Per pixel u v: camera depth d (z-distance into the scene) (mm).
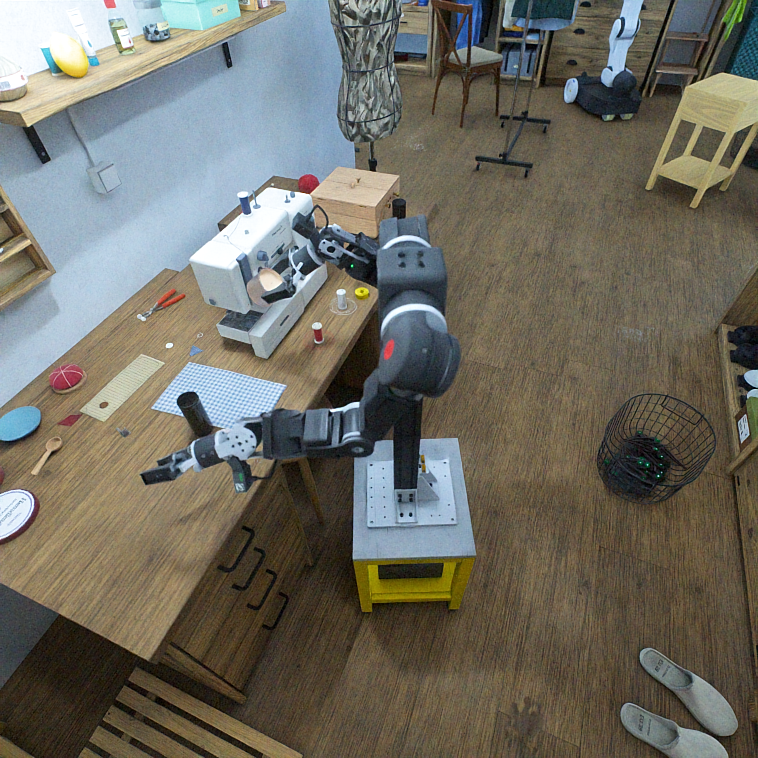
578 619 1533
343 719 1372
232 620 1165
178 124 1513
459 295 2662
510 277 2761
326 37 2172
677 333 2411
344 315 1422
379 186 1686
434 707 1385
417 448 1109
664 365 2266
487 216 3226
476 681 1426
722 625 1510
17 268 1158
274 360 1302
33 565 938
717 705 1323
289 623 1547
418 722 1362
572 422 2056
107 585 908
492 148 3955
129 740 1342
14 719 1392
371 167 2214
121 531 981
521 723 1354
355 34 1722
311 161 2334
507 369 2275
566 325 2473
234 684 1285
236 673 1278
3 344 1184
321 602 1588
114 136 1317
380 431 805
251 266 1168
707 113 2912
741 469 1770
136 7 1184
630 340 2386
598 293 2642
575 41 4568
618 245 2953
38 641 1530
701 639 1485
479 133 4170
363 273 1075
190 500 1024
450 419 2084
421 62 5280
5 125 1063
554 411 2099
